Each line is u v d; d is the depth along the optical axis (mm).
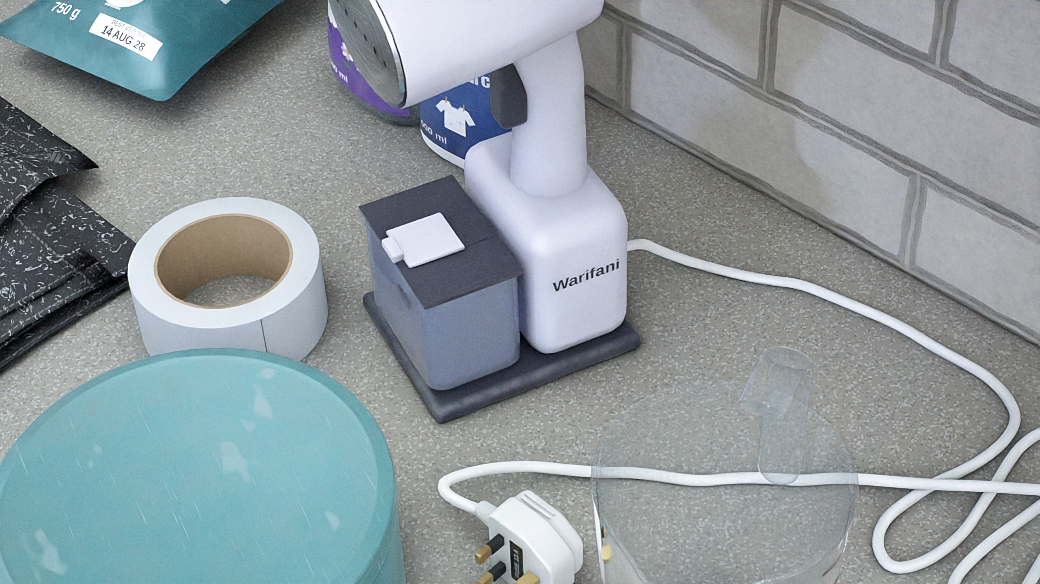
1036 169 976
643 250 1108
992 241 1028
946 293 1079
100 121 1214
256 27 1285
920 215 1059
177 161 1182
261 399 910
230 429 896
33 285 1074
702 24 1105
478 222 1003
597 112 1204
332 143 1190
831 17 1024
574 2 880
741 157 1146
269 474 874
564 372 1028
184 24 1215
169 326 1011
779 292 1078
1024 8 923
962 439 992
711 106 1140
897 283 1080
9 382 1044
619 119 1199
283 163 1177
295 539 846
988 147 992
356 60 906
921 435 995
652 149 1176
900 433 996
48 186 1146
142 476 876
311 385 916
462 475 956
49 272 1082
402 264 981
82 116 1219
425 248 984
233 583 829
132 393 916
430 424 1012
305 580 829
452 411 1006
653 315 1067
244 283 1098
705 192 1144
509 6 864
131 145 1195
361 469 875
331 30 1196
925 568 930
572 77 940
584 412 1015
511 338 1027
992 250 1032
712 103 1138
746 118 1123
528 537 893
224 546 844
